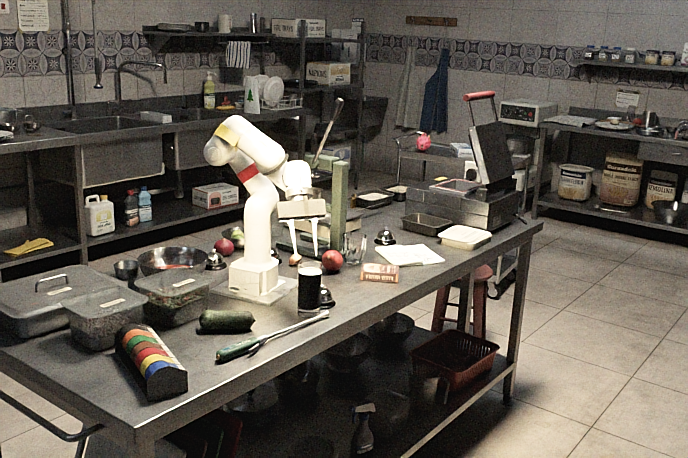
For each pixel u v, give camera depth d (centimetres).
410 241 270.0
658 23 598.0
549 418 318.9
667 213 565.4
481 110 712.3
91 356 171.4
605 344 395.3
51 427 154.1
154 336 171.6
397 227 287.1
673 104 604.1
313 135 244.2
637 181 600.3
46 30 476.0
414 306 434.7
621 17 614.6
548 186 671.5
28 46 469.2
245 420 260.7
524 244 306.0
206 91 575.9
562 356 378.7
